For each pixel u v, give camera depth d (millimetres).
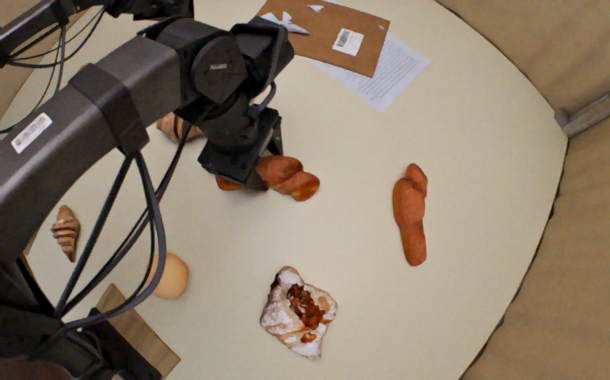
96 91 120
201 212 460
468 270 443
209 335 433
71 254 430
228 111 254
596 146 339
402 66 496
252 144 332
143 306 439
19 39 168
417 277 443
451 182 464
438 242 450
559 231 394
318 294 405
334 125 478
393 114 481
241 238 454
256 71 255
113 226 458
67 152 113
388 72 493
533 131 481
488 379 348
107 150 145
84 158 129
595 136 354
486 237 450
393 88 488
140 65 135
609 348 143
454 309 434
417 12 524
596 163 333
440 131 477
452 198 460
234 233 455
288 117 480
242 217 458
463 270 443
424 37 511
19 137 96
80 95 120
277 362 427
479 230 452
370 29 507
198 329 435
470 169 467
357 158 469
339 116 480
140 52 140
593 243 275
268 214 458
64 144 109
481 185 463
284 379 423
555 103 474
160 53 141
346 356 427
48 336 158
